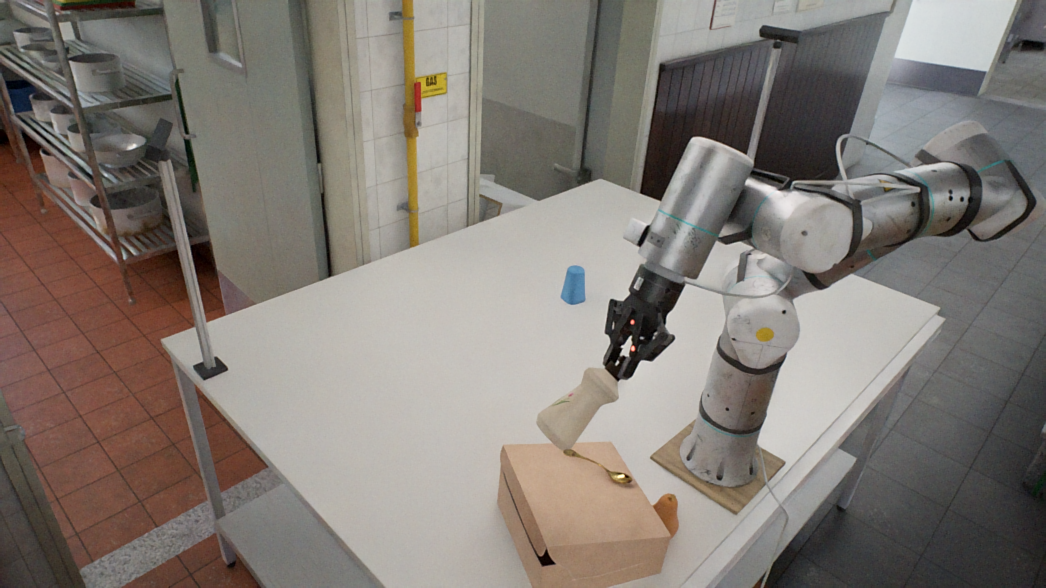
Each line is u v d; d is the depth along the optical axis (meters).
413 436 1.466
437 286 2.009
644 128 3.163
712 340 1.832
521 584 1.169
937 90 8.129
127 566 2.150
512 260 2.168
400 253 2.174
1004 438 2.855
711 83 3.433
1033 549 2.367
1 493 1.714
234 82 2.346
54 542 1.864
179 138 3.524
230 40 2.758
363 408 1.536
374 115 2.068
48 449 2.560
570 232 2.361
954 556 2.326
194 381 1.618
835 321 1.942
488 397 1.588
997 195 1.010
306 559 1.937
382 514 1.284
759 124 2.194
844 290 2.098
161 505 2.360
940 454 2.754
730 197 0.968
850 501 2.518
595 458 1.276
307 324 1.810
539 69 4.262
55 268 3.691
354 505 1.299
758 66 3.729
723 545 1.262
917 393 3.090
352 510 1.289
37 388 2.851
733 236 0.984
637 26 2.951
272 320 1.819
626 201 2.617
